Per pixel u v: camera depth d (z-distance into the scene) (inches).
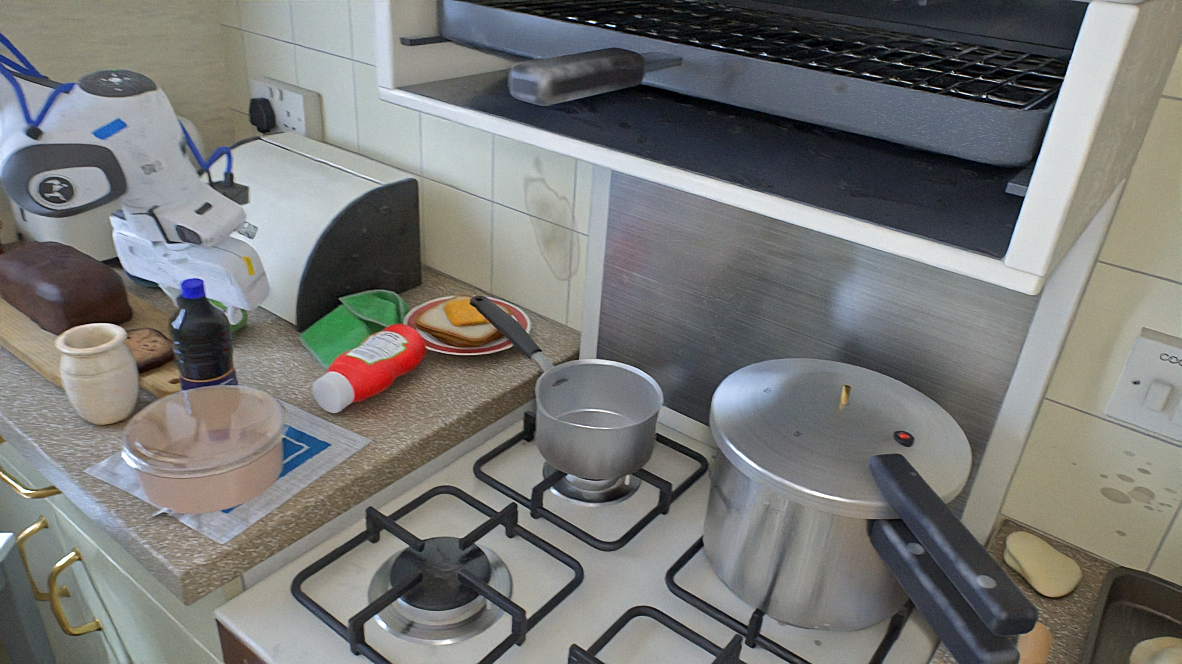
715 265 38.31
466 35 27.32
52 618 52.19
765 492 28.54
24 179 33.10
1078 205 18.59
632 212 40.15
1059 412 33.13
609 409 41.09
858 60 24.22
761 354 38.46
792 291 36.36
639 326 42.35
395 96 28.53
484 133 46.93
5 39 35.39
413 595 31.13
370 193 45.88
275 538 32.73
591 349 45.03
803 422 29.06
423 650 30.18
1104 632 30.43
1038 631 28.33
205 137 60.81
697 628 31.98
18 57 36.11
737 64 21.95
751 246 36.83
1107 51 15.95
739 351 39.14
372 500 36.89
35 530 44.47
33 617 43.50
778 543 28.91
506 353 45.07
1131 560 33.40
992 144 18.89
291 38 54.51
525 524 36.38
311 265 44.33
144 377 39.31
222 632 31.17
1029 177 18.60
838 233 20.50
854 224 20.20
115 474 34.18
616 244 41.43
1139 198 29.02
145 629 40.37
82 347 36.93
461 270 52.15
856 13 31.40
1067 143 16.87
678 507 38.11
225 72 60.34
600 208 41.32
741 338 38.82
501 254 49.46
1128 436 31.89
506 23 26.14
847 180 22.84
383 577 32.92
